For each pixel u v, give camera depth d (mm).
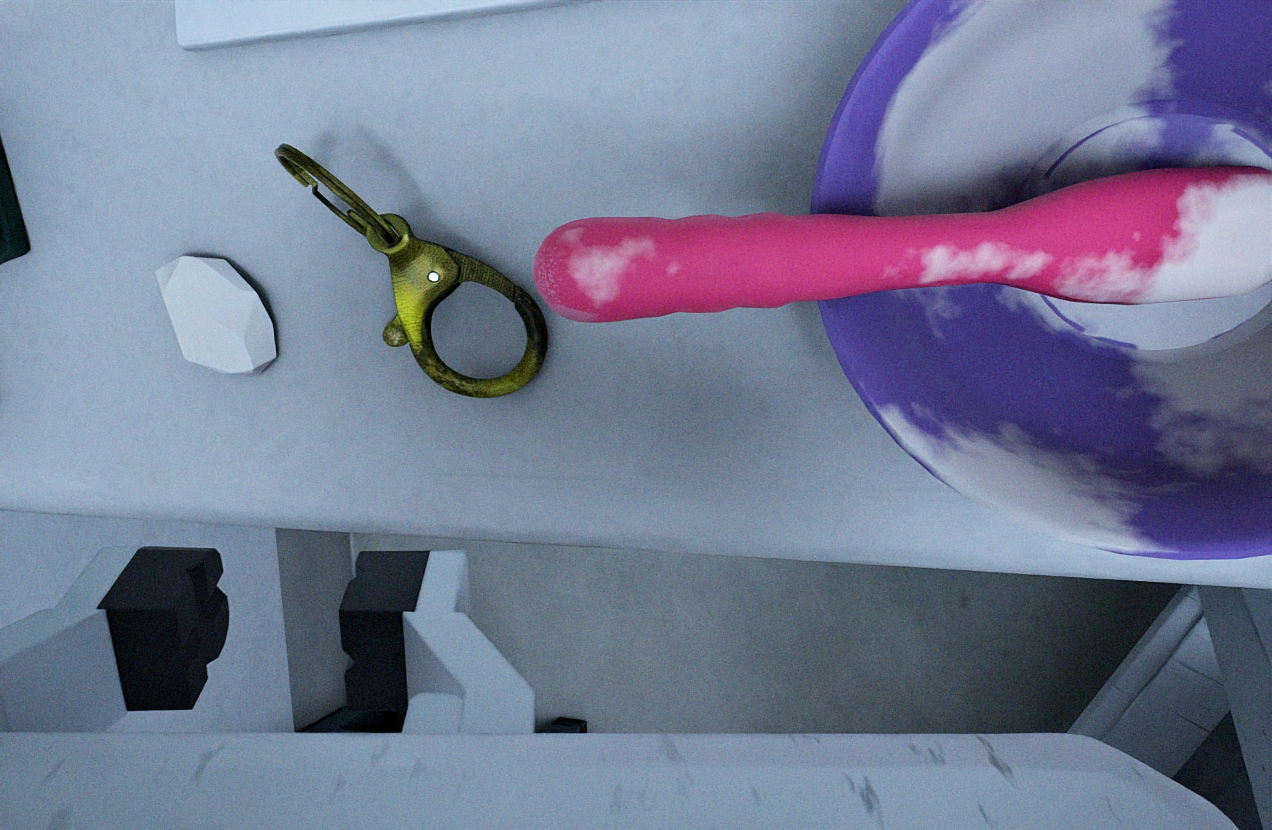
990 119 213
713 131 259
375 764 98
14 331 364
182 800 93
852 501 256
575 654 1326
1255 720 561
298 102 306
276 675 1315
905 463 250
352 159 301
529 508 293
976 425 200
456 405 297
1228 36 196
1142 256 186
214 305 314
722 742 104
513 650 1361
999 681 1125
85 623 130
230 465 333
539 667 1349
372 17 284
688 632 1261
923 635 1151
